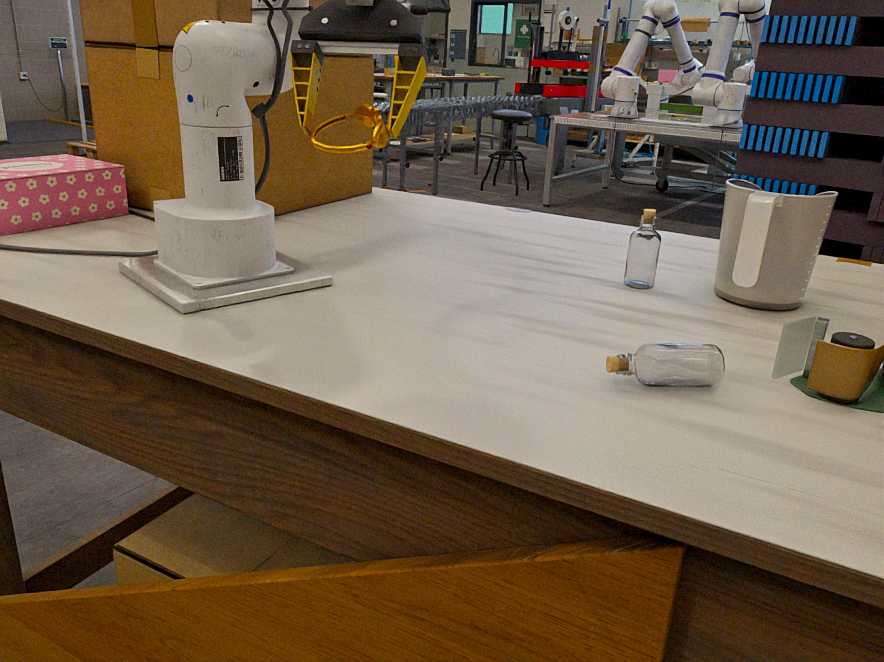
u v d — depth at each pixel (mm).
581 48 10074
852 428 602
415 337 745
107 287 846
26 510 1833
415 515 645
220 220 813
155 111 1145
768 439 577
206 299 787
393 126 596
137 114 1165
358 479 666
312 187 1302
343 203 1365
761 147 1671
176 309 782
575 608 561
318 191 1320
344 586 684
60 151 7369
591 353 728
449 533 631
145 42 1114
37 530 1761
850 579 435
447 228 1213
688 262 1081
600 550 539
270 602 747
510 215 1336
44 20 9263
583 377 672
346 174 1385
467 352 715
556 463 527
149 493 1926
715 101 4962
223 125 800
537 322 805
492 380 656
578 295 904
